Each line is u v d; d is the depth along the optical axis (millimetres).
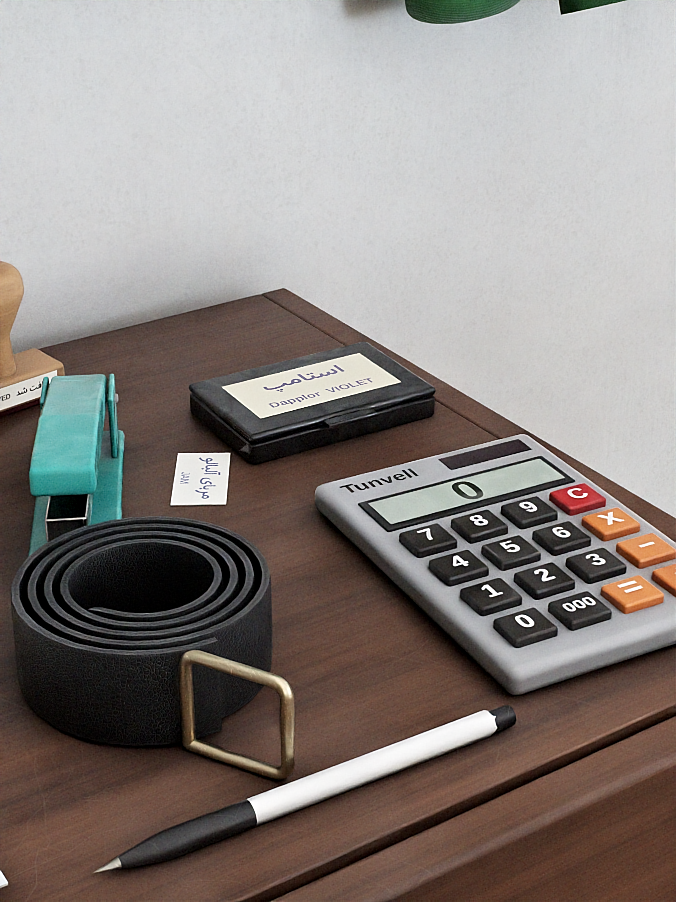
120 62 785
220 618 524
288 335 808
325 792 496
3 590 604
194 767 514
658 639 561
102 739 520
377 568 617
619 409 1081
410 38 873
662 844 534
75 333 829
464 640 560
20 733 529
